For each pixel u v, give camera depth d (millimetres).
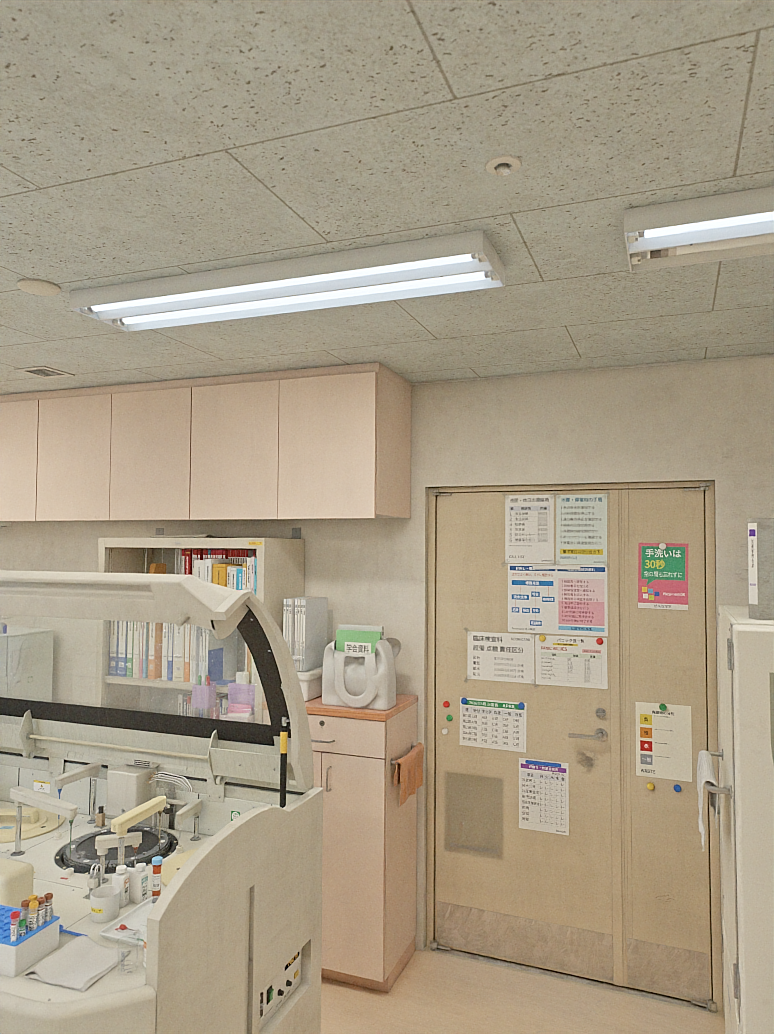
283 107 1285
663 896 2990
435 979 3075
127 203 1650
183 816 2111
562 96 1250
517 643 3237
